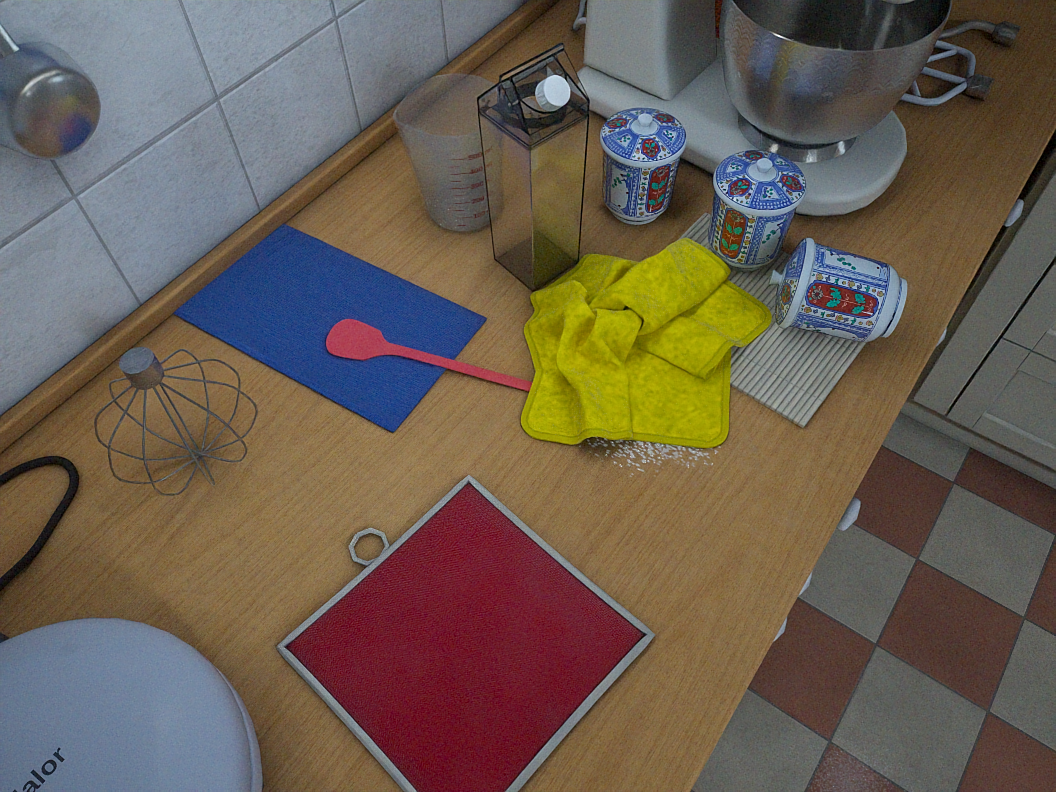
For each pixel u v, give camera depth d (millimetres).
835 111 756
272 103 783
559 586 619
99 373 747
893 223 840
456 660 587
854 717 1426
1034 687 1450
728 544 643
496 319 776
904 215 846
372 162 906
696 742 561
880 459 1714
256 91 761
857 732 1412
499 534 643
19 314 669
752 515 657
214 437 706
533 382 724
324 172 866
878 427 702
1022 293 1355
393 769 549
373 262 820
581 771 552
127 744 473
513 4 1027
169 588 630
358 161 900
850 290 696
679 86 908
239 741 498
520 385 728
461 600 613
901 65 723
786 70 734
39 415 712
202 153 744
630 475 679
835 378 727
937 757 1387
